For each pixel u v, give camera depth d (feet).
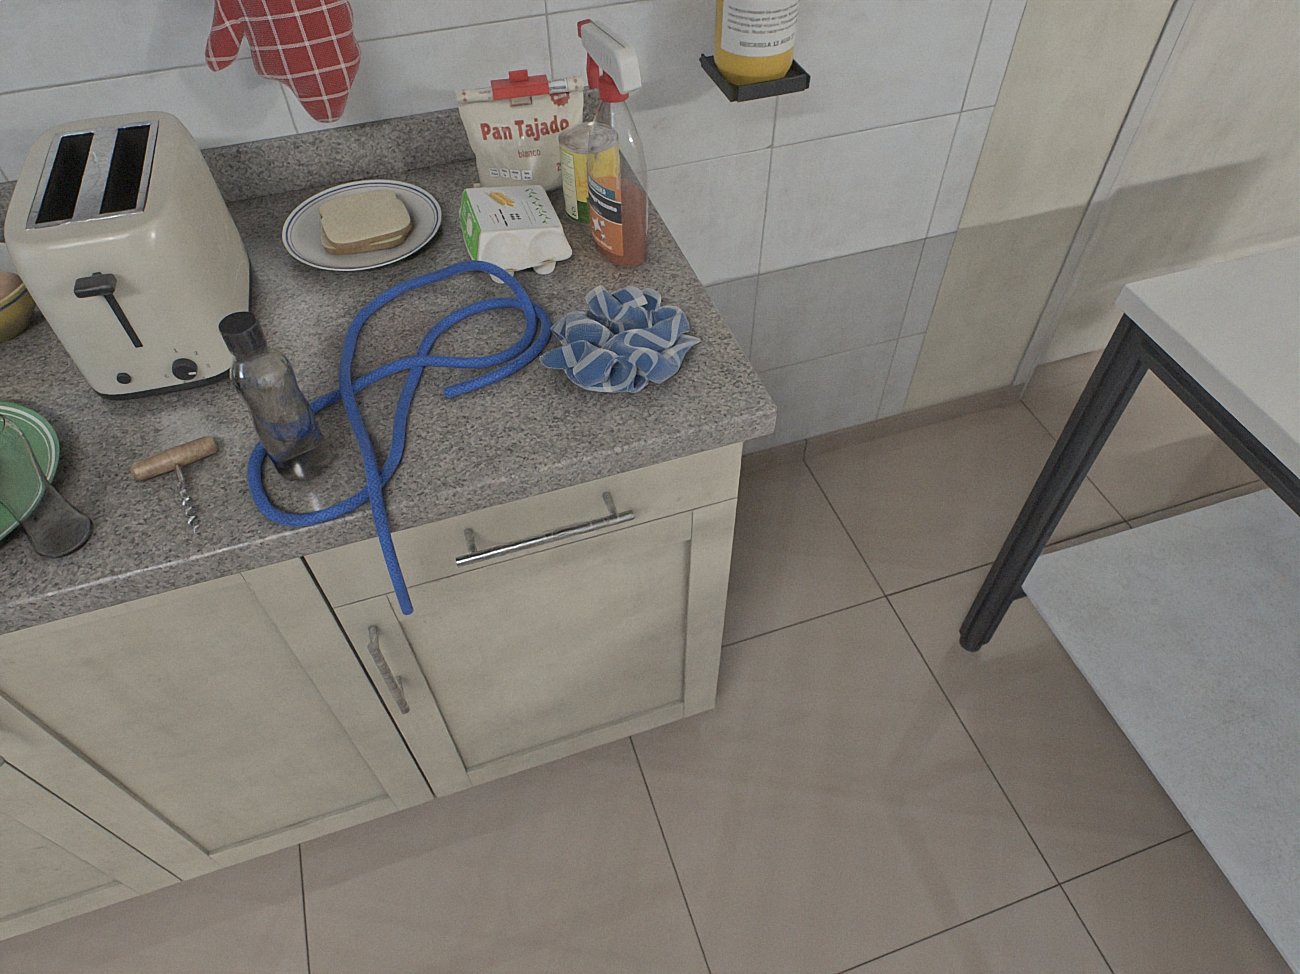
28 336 3.272
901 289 5.774
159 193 2.760
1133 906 4.714
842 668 5.636
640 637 4.208
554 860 4.882
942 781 5.158
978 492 6.569
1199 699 4.653
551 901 4.745
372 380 3.058
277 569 2.970
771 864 4.862
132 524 2.699
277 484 2.800
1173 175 6.240
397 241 3.560
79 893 4.254
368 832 4.986
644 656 4.365
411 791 4.569
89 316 2.754
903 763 5.230
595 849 4.919
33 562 2.610
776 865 4.859
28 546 2.648
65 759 3.372
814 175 4.854
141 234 2.650
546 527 3.286
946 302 6.017
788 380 6.079
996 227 5.632
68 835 3.785
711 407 3.013
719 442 3.038
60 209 2.850
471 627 3.666
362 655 3.510
